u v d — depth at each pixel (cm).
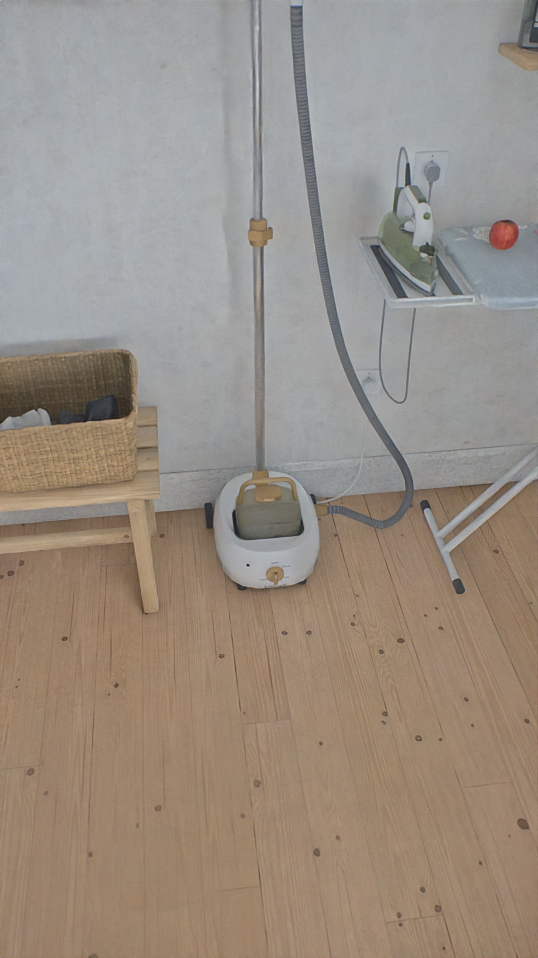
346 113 179.7
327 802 174.5
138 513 192.0
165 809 173.2
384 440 223.5
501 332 223.3
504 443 250.3
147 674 200.3
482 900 158.9
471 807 173.8
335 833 169.2
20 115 171.1
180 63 168.7
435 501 251.3
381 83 176.6
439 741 186.1
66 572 227.2
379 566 229.5
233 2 162.7
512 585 224.0
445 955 151.2
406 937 153.6
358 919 156.0
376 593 221.5
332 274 204.9
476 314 218.4
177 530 240.7
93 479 187.0
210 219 191.3
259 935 153.7
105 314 203.7
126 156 179.4
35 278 195.1
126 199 185.6
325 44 170.0
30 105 170.1
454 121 184.0
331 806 173.8
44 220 186.2
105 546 235.3
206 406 226.2
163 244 193.8
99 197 184.5
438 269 175.1
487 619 214.5
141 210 187.7
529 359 230.6
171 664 202.7
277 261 200.6
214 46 167.4
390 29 169.8
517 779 178.8
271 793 176.1
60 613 215.5
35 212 184.8
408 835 168.9
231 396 225.2
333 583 224.3
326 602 218.9
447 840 168.1
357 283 207.5
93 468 184.7
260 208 179.5
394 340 220.3
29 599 219.3
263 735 187.2
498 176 193.9
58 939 153.1
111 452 182.4
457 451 248.8
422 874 162.7
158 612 215.9
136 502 188.8
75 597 220.0
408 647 207.1
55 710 192.2
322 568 228.8
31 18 159.8
